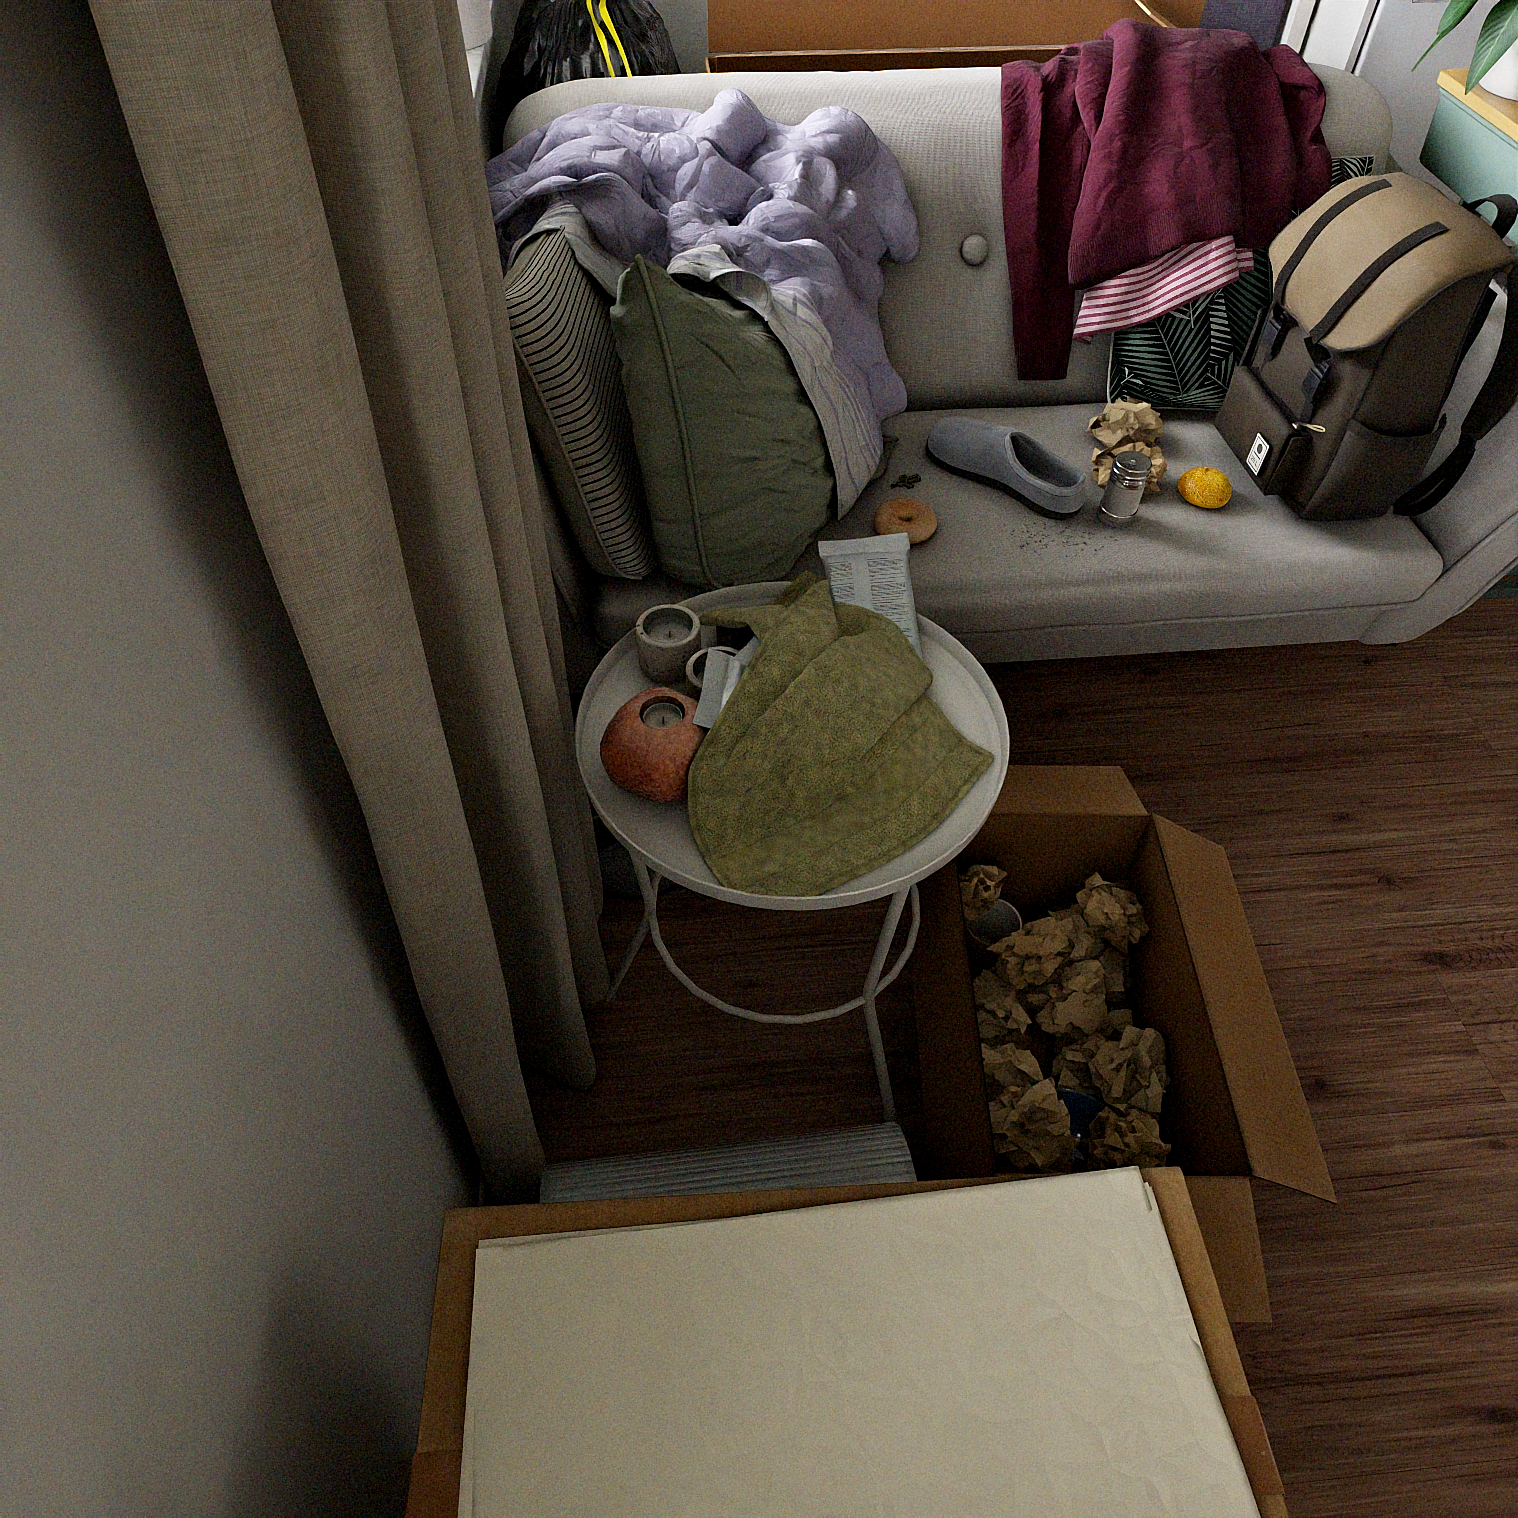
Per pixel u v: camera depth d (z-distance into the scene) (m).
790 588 1.332
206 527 0.675
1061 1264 0.699
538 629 1.050
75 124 0.550
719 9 2.094
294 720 0.807
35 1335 0.452
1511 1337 1.293
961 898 1.385
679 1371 0.658
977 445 1.610
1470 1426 1.234
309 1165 0.777
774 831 1.118
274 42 0.512
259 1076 0.700
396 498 0.800
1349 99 1.734
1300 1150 1.232
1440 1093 1.488
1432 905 1.683
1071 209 1.706
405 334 0.698
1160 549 1.555
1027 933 1.431
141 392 0.601
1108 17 2.166
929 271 1.734
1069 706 1.947
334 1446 0.790
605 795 1.151
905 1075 1.498
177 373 0.648
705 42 2.692
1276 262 1.516
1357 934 1.648
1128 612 1.559
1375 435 1.434
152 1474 0.537
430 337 0.706
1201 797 1.816
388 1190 0.965
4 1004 0.446
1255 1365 1.272
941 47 2.392
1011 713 1.935
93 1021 0.511
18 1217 0.446
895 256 1.683
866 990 1.324
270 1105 0.714
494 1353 0.663
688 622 1.255
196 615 0.652
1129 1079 1.387
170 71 0.477
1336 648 2.049
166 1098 0.576
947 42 2.173
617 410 1.465
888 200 1.651
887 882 1.052
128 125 0.483
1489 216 1.705
